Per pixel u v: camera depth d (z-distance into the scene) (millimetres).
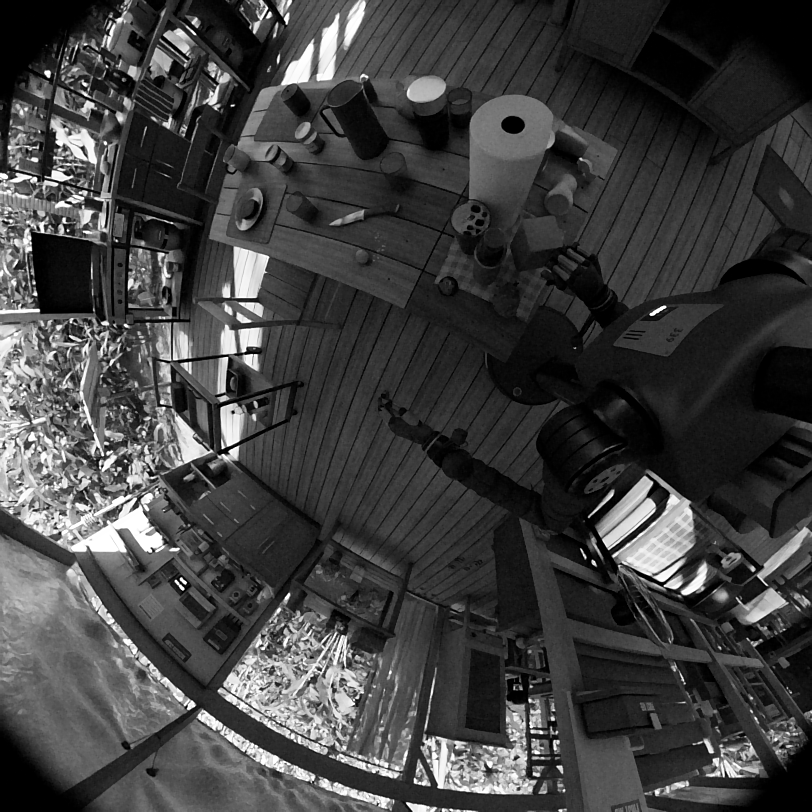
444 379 1387
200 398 941
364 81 306
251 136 482
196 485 1944
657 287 817
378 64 656
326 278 1358
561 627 586
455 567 1969
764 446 96
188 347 2033
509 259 494
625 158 598
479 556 1834
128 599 865
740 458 111
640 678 446
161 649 763
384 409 483
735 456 113
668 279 774
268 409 1484
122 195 672
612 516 1106
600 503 1352
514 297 463
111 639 581
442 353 1336
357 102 281
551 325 897
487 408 1374
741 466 112
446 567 2001
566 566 964
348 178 503
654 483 930
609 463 187
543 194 401
